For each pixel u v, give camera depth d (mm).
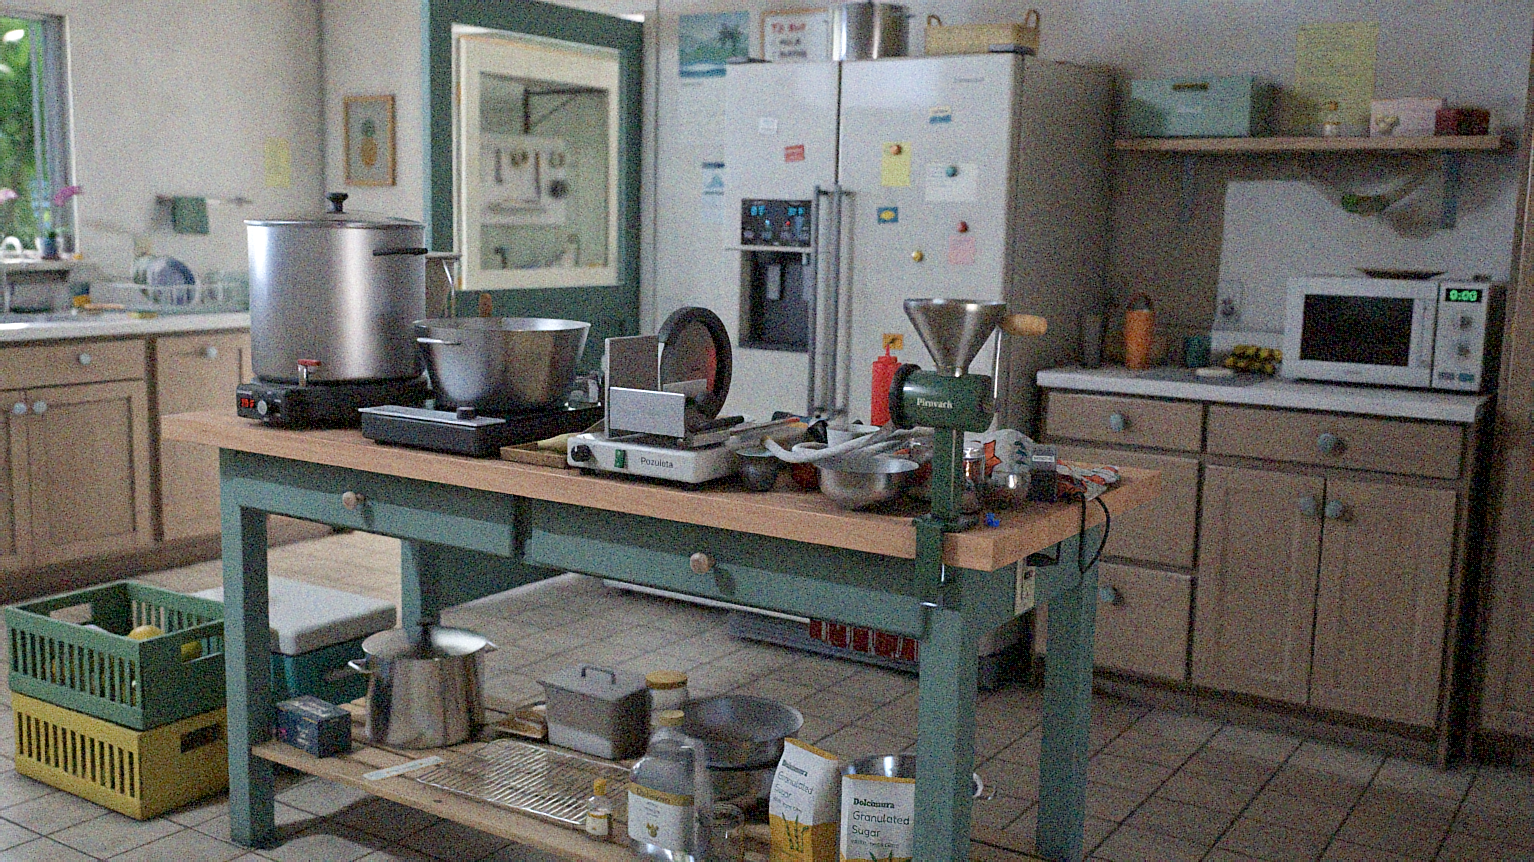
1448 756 3694
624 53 5377
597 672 3127
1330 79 4156
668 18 5374
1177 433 3877
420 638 3107
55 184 5522
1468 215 4003
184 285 5521
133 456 5129
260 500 2904
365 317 2802
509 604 5006
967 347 1980
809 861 2456
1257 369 4079
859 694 4141
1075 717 2540
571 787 2879
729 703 2906
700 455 2250
